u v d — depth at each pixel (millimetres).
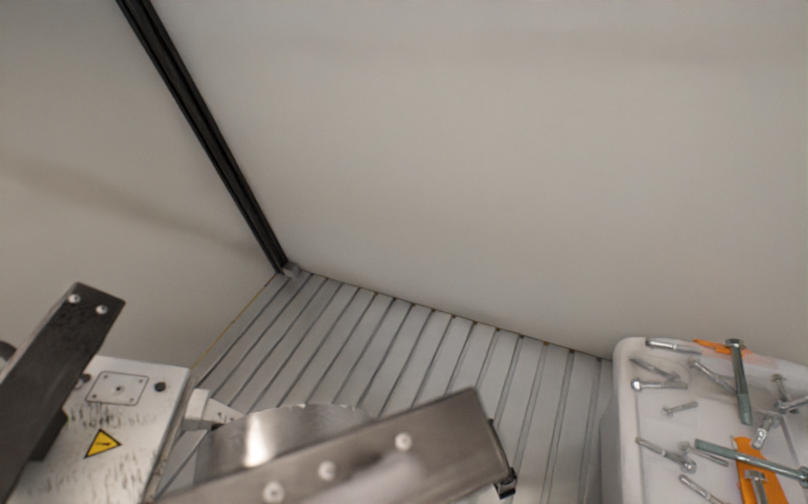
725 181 362
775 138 322
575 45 335
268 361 717
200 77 570
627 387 403
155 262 620
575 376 620
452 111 433
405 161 516
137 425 220
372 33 407
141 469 208
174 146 606
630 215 429
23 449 151
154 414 228
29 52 433
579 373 623
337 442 108
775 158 332
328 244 754
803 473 330
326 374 695
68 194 495
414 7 370
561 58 347
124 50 516
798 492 335
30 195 461
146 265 607
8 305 466
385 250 685
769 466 337
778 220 367
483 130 433
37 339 172
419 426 116
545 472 528
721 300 457
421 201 557
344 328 750
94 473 198
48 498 184
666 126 350
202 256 698
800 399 361
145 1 501
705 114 331
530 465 536
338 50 439
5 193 441
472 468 114
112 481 199
